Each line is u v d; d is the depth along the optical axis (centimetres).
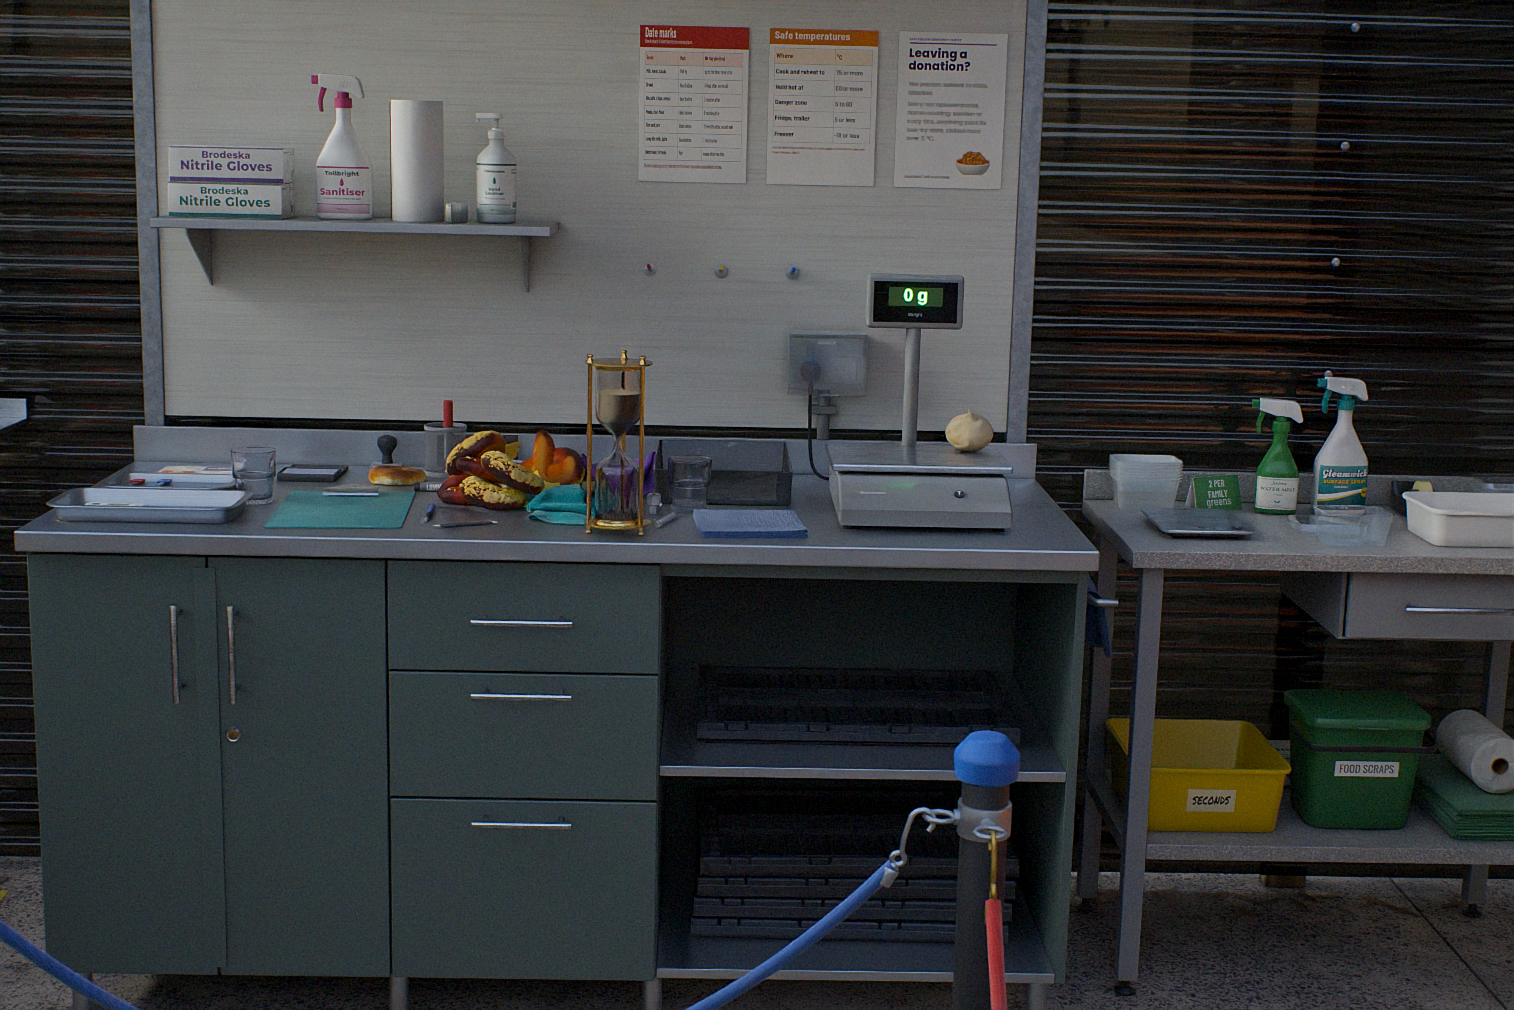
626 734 336.5
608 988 368.2
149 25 378.2
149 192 384.3
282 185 370.1
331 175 371.8
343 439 393.2
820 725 351.4
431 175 371.8
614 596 331.8
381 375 392.5
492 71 381.6
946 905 358.1
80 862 339.1
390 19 379.3
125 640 331.7
